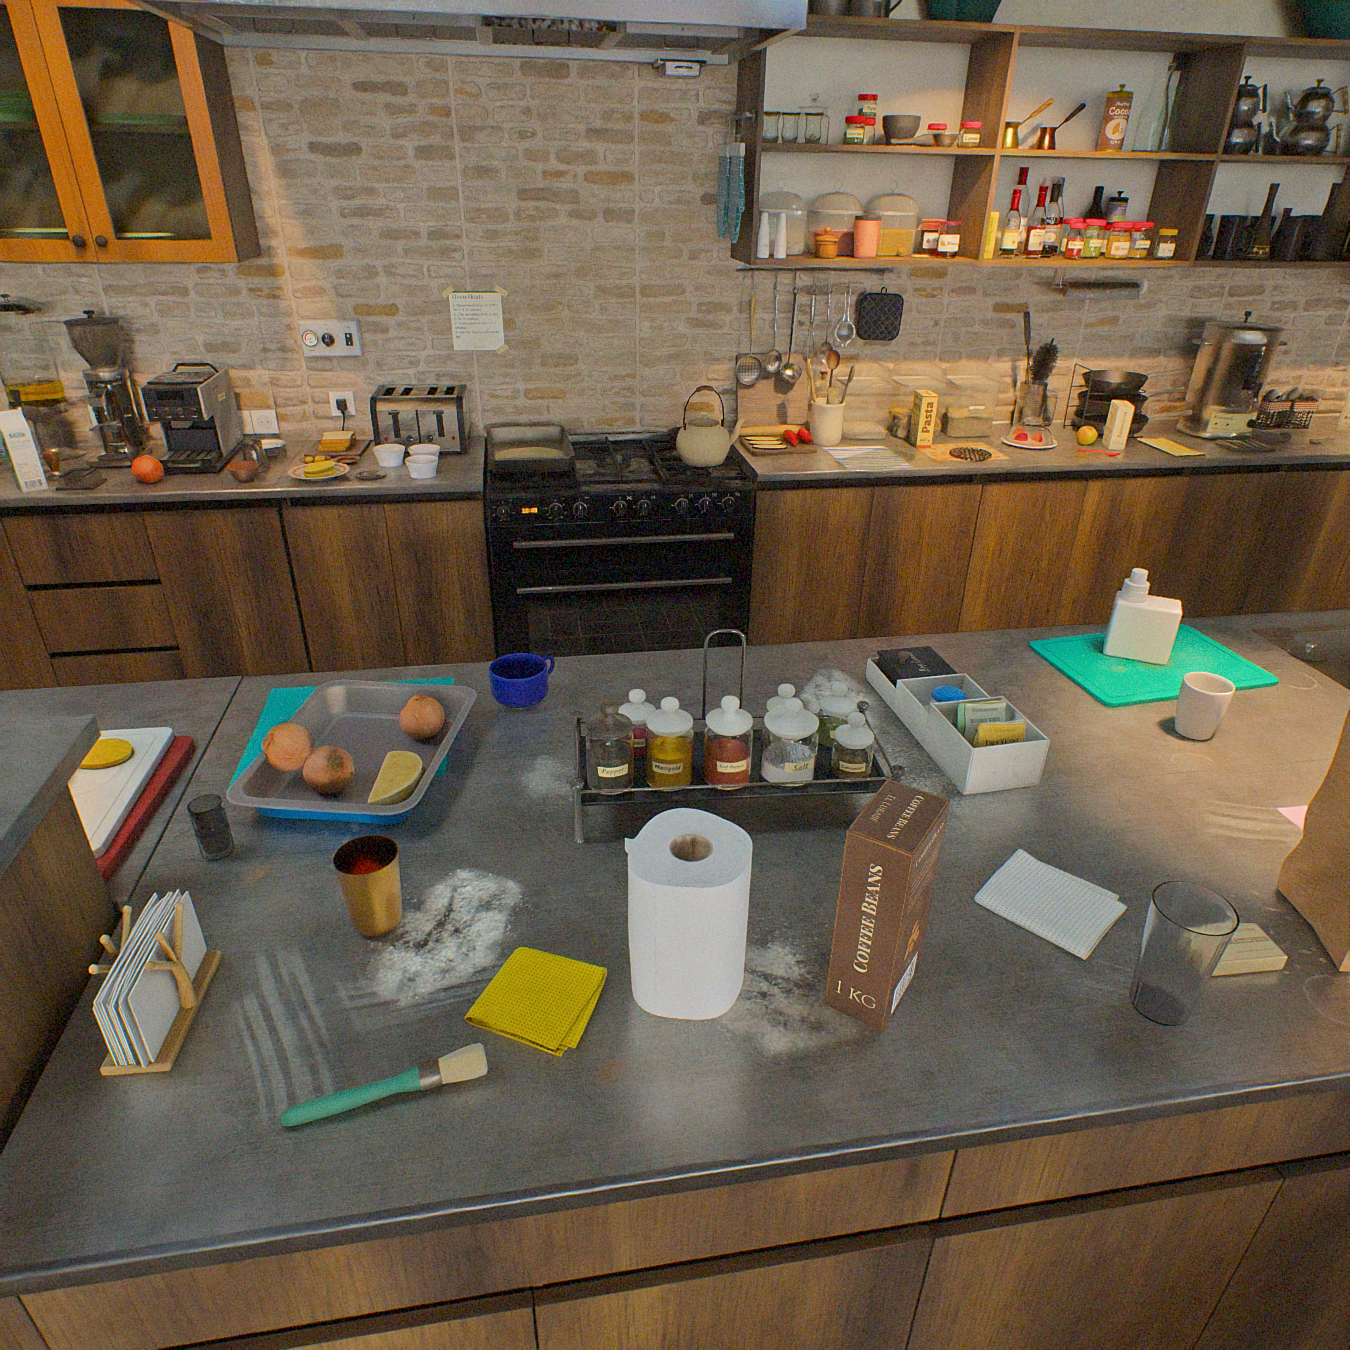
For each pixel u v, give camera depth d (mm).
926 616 3524
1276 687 1806
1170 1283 1232
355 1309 952
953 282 3528
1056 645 1930
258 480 2947
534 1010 1063
